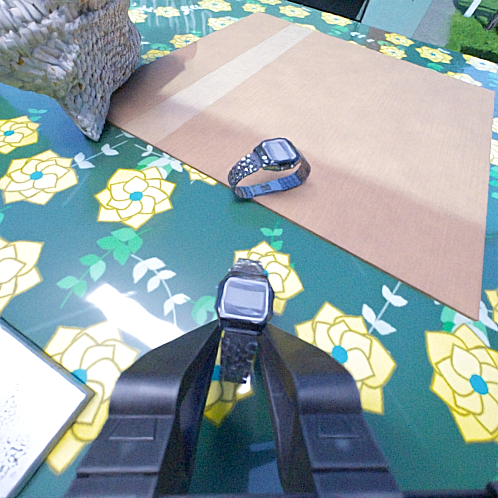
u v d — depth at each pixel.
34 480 0.107
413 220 0.203
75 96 0.193
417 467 0.121
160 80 0.282
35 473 0.108
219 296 0.115
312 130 0.257
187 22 0.386
